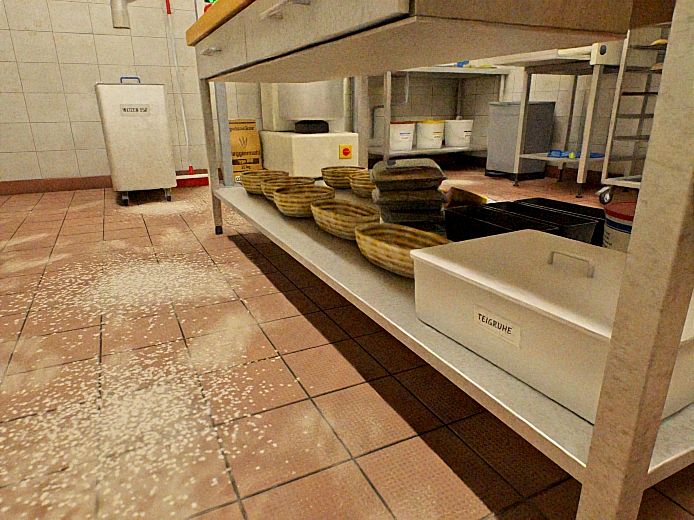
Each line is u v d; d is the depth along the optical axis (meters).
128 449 0.836
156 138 2.893
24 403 0.967
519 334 0.619
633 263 0.398
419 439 0.854
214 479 0.765
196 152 3.870
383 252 1.040
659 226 0.374
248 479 0.764
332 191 1.604
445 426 0.889
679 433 0.535
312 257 1.179
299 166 3.363
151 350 1.178
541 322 0.583
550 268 0.712
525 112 3.385
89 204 3.014
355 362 1.114
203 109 2.065
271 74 1.604
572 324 0.536
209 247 2.052
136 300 1.485
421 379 1.042
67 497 0.732
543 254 0.780
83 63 3.357
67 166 3.492
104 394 0.997
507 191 3.350
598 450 0.458
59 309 1.425
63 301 1.485
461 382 0.660
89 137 3.502
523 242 0.850
